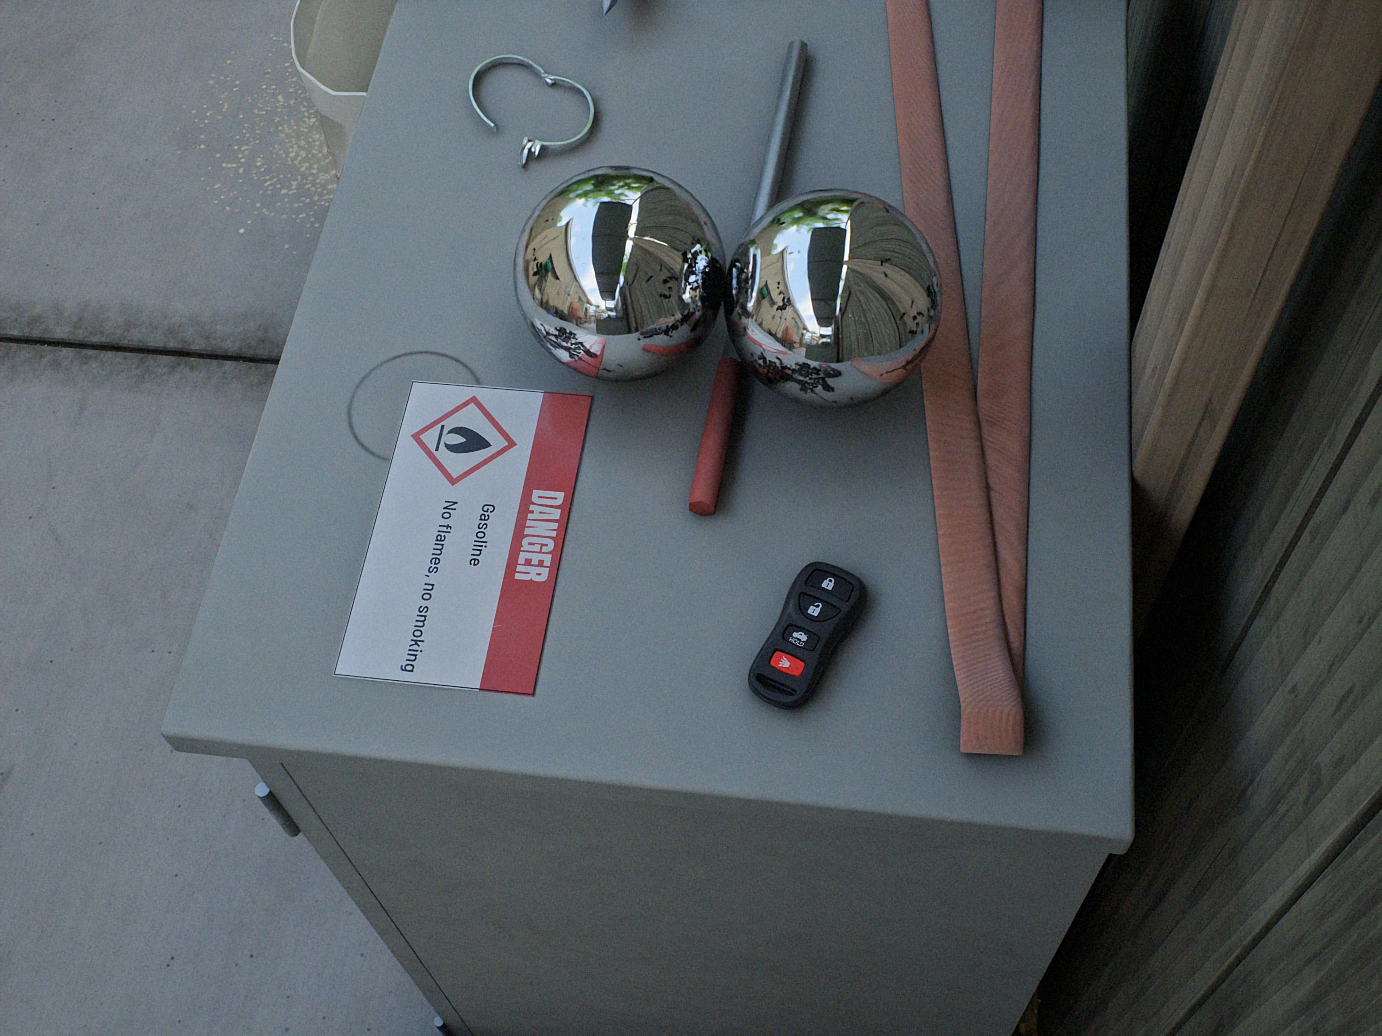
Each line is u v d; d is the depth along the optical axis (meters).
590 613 0.706
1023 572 0.705
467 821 0.779
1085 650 0.685
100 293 1.833
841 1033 1.050
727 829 0.740
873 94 0.860
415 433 0.760
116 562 1.646
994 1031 0.993
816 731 0.672
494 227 0.825
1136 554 0.788
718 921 0.868
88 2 2.088
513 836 0.789
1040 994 1.332
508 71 0.882
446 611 0.710
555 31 0.897
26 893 1.468
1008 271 0.792
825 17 0.892
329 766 0.693
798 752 0.668
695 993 1.010
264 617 0.713
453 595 0.714
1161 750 0.912
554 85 0.875
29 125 1.977
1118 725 0.667
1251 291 0.611
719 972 0.959
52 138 1.964
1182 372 0.660
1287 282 0.604
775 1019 1.041
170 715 0.691
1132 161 1.227
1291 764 0.649
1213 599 0.814
